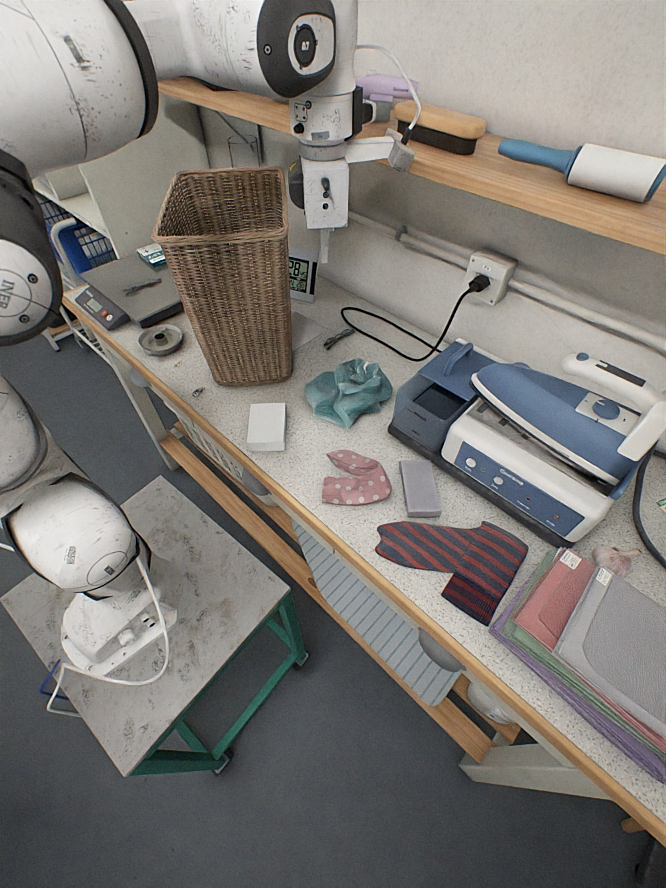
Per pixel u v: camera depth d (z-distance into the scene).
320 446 0.854
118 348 1.052
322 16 0.418
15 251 0.278
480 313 0.957
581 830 1.131
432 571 0.688
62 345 2.438
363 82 0.728
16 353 2.390
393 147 0.569
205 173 0.874
